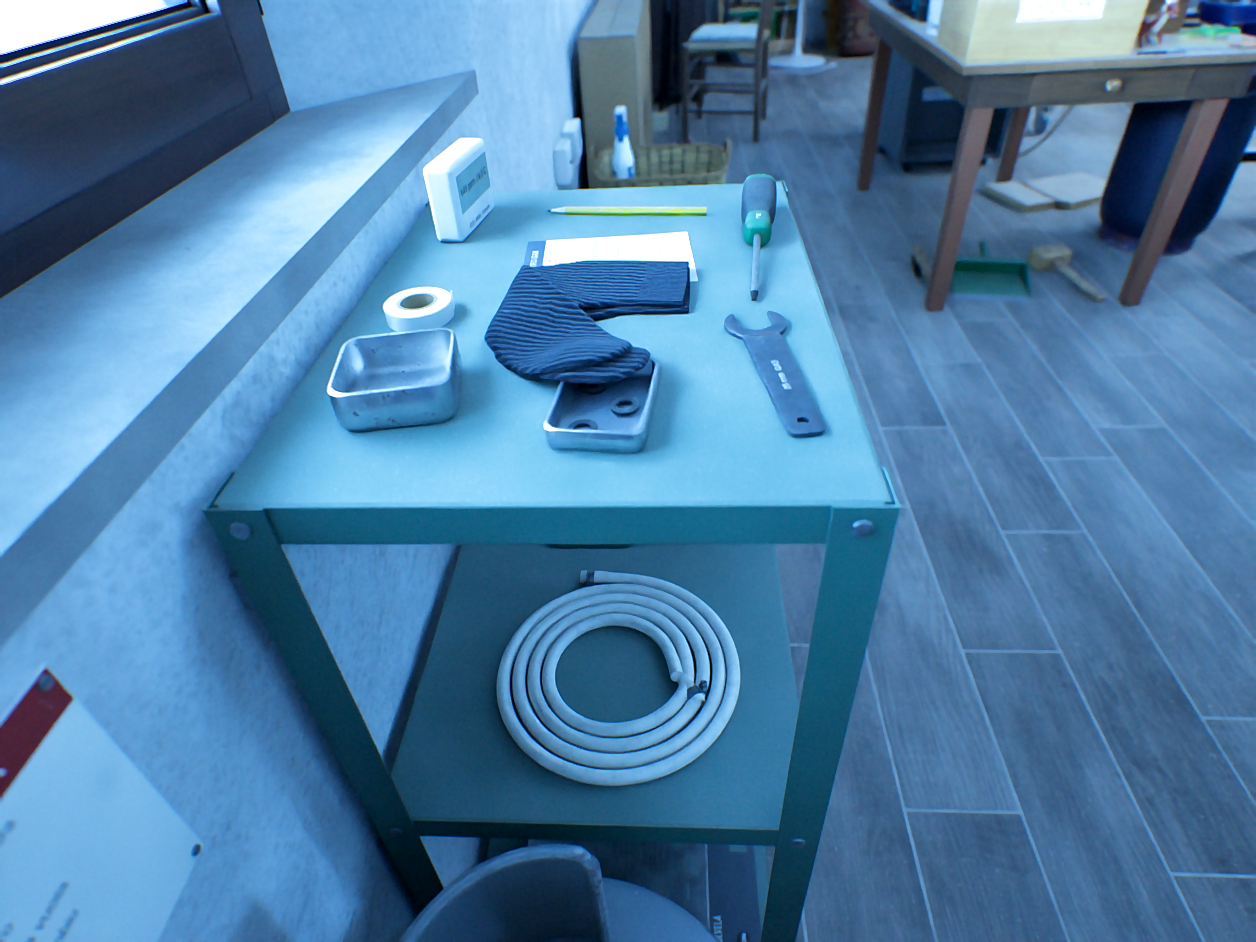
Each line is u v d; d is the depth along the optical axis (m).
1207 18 2.254
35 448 0.363
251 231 0.582
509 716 0.699
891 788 1.172
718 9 5.677
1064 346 2.168
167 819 0.399
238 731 0.469
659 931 0.565
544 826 0.634
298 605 0.462
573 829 0.635
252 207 0.627
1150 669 1.314
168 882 0.399
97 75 0.570
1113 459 1.763
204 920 0.434
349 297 0.633
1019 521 1.618
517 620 0.805
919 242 2.797
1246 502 1.627
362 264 0.660
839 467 0.414
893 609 1.448
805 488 0.402
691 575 0.843
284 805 0.523
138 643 0.383
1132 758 1.189
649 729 0.684
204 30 0.700
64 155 0.539
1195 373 2.025
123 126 0.597
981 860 1.081
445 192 0.668
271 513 0.416
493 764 0.676
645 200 0.764
